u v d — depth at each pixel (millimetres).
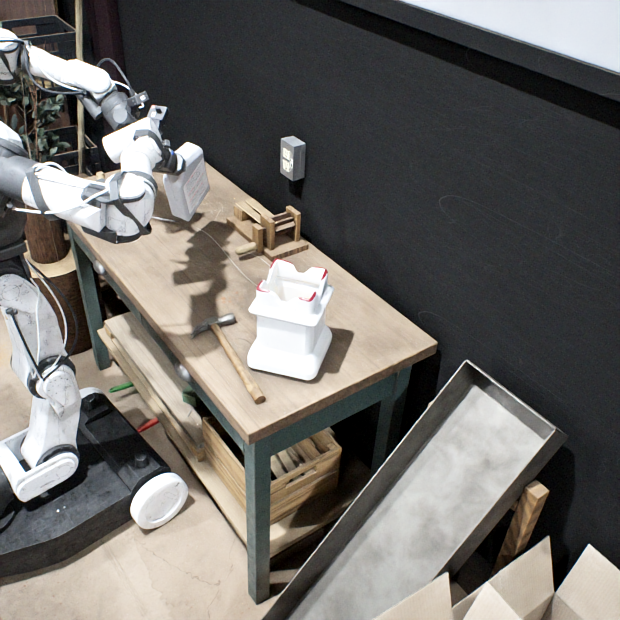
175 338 1756
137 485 2181
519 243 1467
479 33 1320
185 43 2457
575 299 1393
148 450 2276
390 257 1867
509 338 1589
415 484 1657
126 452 2282
